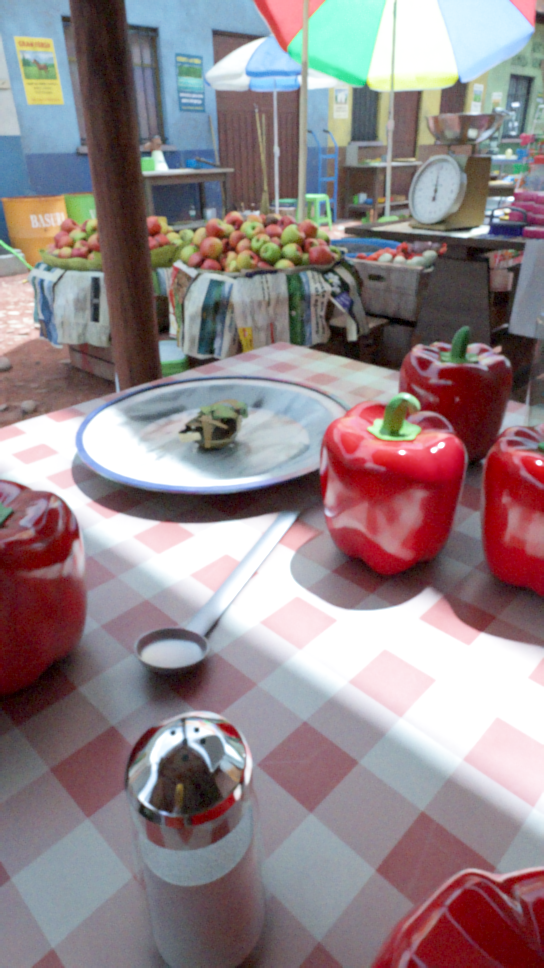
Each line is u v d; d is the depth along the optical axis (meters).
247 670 0.292
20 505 0.269
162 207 6.853
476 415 0.428
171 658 0.295
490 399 0.426
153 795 0.148
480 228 2.098
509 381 0.433
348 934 0.194
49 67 5.552
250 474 0.459
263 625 0.319
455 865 0.212
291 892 0.205
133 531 0.401
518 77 11.375
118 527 0.405
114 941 0.193
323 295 2.123
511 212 2.009
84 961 0.189
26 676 0.269
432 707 0.271
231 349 2.197
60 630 0.271
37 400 2.678
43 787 0.241
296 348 0.756
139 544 0.387
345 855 0.215
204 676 0.290
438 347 0.463
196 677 0.289
